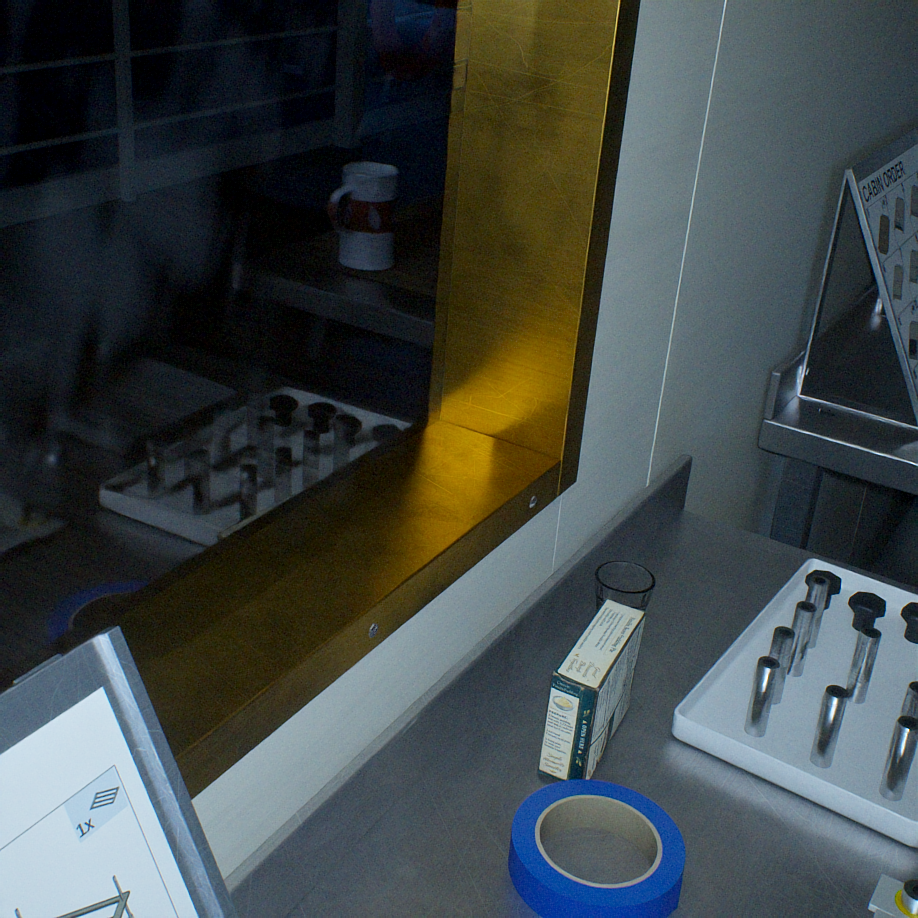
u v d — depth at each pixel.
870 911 0.831
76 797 0.518
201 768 0.663
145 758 0.548
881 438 1.503
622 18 0.849
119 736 0.539
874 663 1.076
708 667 1.056
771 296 1.425
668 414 1.222
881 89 1.591
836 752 0.966
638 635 0.952
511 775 0.915
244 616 0.756
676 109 1.013
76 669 0.529
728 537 1.256
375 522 0.869
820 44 1.306
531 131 0.902
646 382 1.139
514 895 0.815
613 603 0.962
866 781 0.939
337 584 0.796
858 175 1.483
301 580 0.796
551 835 0.865
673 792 0.915
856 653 1.010
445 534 0.863
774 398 1.511
